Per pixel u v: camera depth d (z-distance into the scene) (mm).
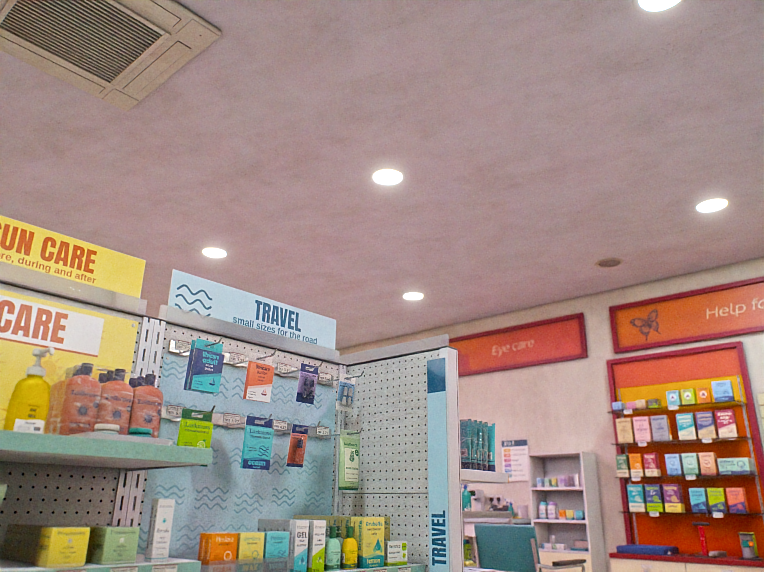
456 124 3521
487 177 4076
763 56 2962
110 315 1506
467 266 5569
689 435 5044
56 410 1270
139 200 4457
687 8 2687
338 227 4836
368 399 1974
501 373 6689
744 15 2720
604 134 3592
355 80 3172
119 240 5136
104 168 4040
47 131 3648
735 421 4879
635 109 3365
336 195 4341
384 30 2837
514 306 6639
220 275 5880
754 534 4684
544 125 3517
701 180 4072
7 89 3283
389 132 3605
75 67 3043
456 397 1792
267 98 3322
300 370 1761
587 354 6079
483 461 1885
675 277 5717
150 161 3949
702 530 4711
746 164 3877
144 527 1455
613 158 3835
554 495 5927
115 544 1100
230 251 5323
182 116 3487
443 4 2686
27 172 4103
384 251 5273
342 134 3632
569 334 6255
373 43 2918
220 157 3891
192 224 4824
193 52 2950
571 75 3111
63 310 1425
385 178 4099
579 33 2837
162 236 5047
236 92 3278
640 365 5696
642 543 5287
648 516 5312
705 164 3885
